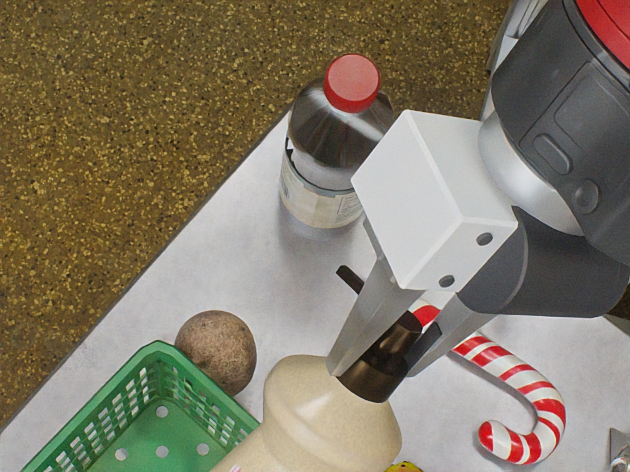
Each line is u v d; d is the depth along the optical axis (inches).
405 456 42.15
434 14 80.47
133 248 75.11
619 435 42.26
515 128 20.16
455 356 43.16
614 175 19.13
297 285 43.43
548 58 19.67
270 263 43.57
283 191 41.88
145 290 43.02
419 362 24.89
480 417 42.67
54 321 73.64
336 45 79.44
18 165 75.96
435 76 79.36
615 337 43.73
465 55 79.88
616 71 18.91
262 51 78.99
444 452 42.28
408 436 42.33
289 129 37.71
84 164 76.26
